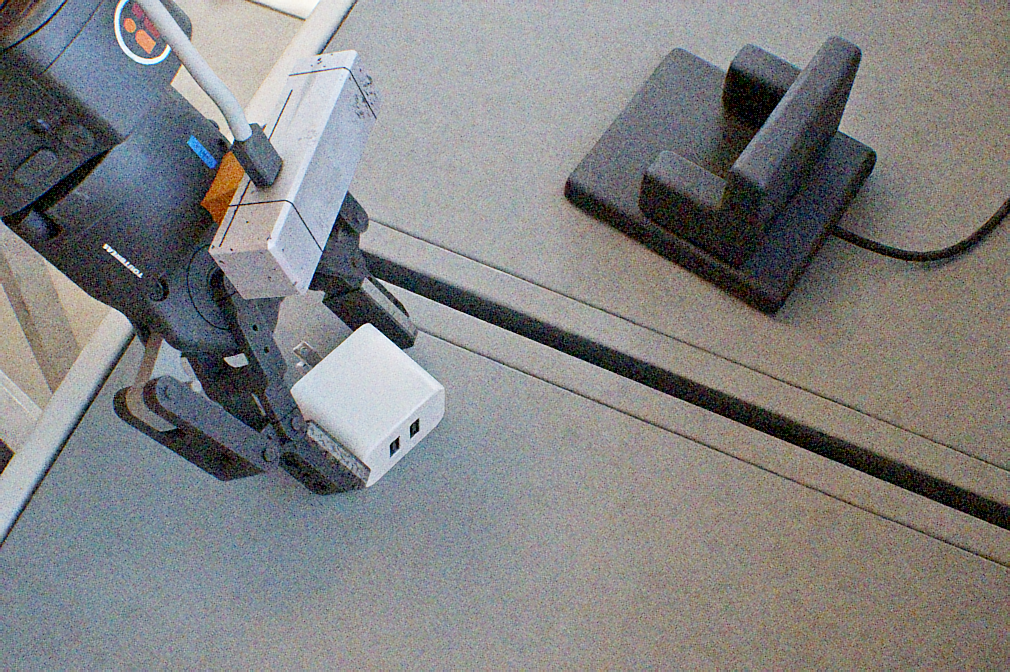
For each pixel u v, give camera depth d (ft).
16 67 1.464
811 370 2.091
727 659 1.879
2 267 3.086
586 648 1.884
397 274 2.196
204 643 1.878
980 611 1.913
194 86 5.607
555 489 1.994
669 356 2.099
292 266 1.547
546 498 1.988
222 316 1.774
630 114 2.246
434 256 2.176
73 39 1.465
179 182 1.654
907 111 2.329
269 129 1.644
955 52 2.394
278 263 1.534
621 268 2.171
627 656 1.880
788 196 2.127
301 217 1.565
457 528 1.964
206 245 1.777
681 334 2.117
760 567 1.942
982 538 1.965
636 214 2.157
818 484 2.003
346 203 1.978
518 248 2.185
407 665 1.870
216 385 1.833
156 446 2.016
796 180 2.117
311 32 2.400
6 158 1.554
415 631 1.892
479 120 2.302
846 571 1.940
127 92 1.510
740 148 2.218
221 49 5.700
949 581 1.934
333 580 1.925
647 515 1.977
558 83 2.342
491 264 2.172
